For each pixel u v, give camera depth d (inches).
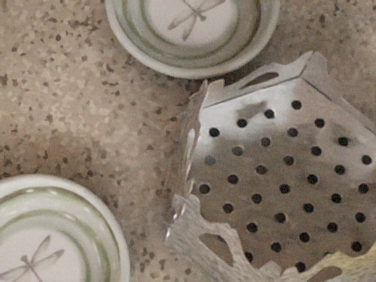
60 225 20.43
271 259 19.46
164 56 21.39
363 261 18.35
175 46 21.57
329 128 20.27
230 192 20.01
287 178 19.99
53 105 21.75
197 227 18.80
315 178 20.33
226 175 20.14
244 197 19.95
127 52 22.02
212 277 19.88
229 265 18.97
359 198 19.70
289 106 20.52
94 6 22.49
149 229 20.60
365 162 20.34
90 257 20.12
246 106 20.61
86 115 21.60
